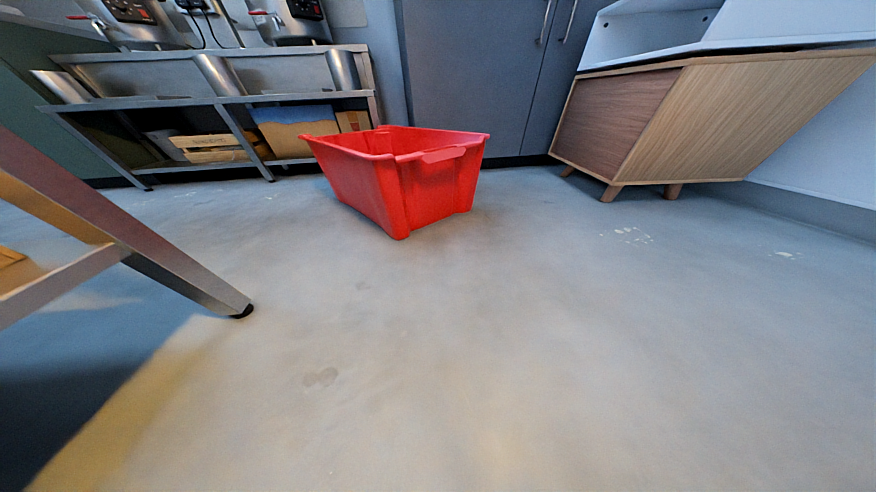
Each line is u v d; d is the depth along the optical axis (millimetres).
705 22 748
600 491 238
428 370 351
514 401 311
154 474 264
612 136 721
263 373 359
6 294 203
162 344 411
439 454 268
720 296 448
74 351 407
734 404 297
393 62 1370
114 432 301
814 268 503
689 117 564
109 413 320
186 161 1254
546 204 848
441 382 336
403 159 480
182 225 831
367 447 277
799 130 642
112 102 901
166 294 523
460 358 365
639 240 623
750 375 326
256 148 1237
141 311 481
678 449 263
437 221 771
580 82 860
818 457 252
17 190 218
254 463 269
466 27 783
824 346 356
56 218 244
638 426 282
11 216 983
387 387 333
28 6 1061
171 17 1136
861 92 549
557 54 870
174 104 927
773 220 682
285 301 488
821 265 510
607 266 538
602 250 592
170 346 407
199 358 385
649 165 663
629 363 347
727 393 308
